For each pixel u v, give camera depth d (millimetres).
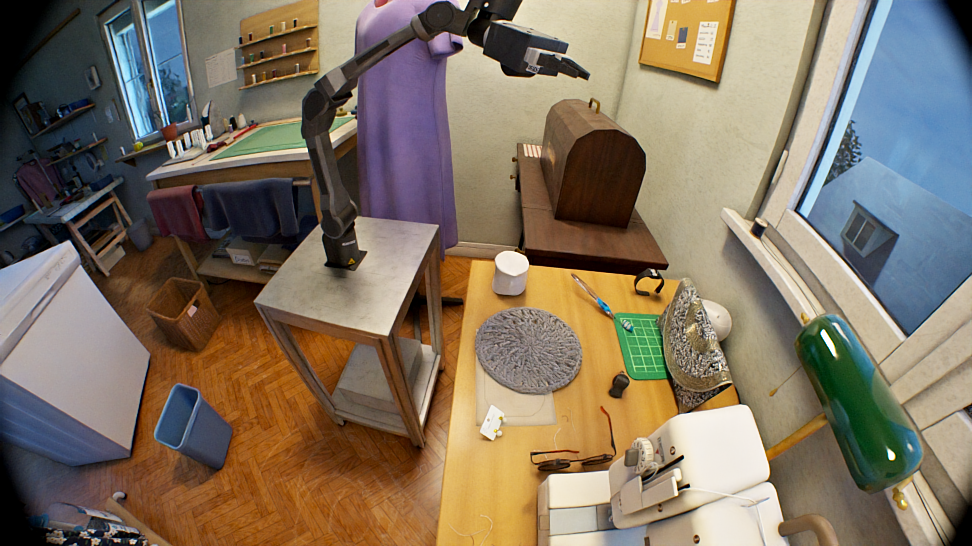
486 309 648
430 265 957
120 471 521
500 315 627
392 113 849
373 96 818
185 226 986
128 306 1208
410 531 804
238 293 1520
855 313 253
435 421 1161
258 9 895
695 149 738
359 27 715
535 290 703
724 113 581
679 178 839
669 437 183
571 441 443
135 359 826
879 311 207
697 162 734
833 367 191
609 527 271
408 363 1077
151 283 1423
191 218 951
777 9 298
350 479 915
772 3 303
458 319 1586
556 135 942
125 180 1435
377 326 603
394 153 929
